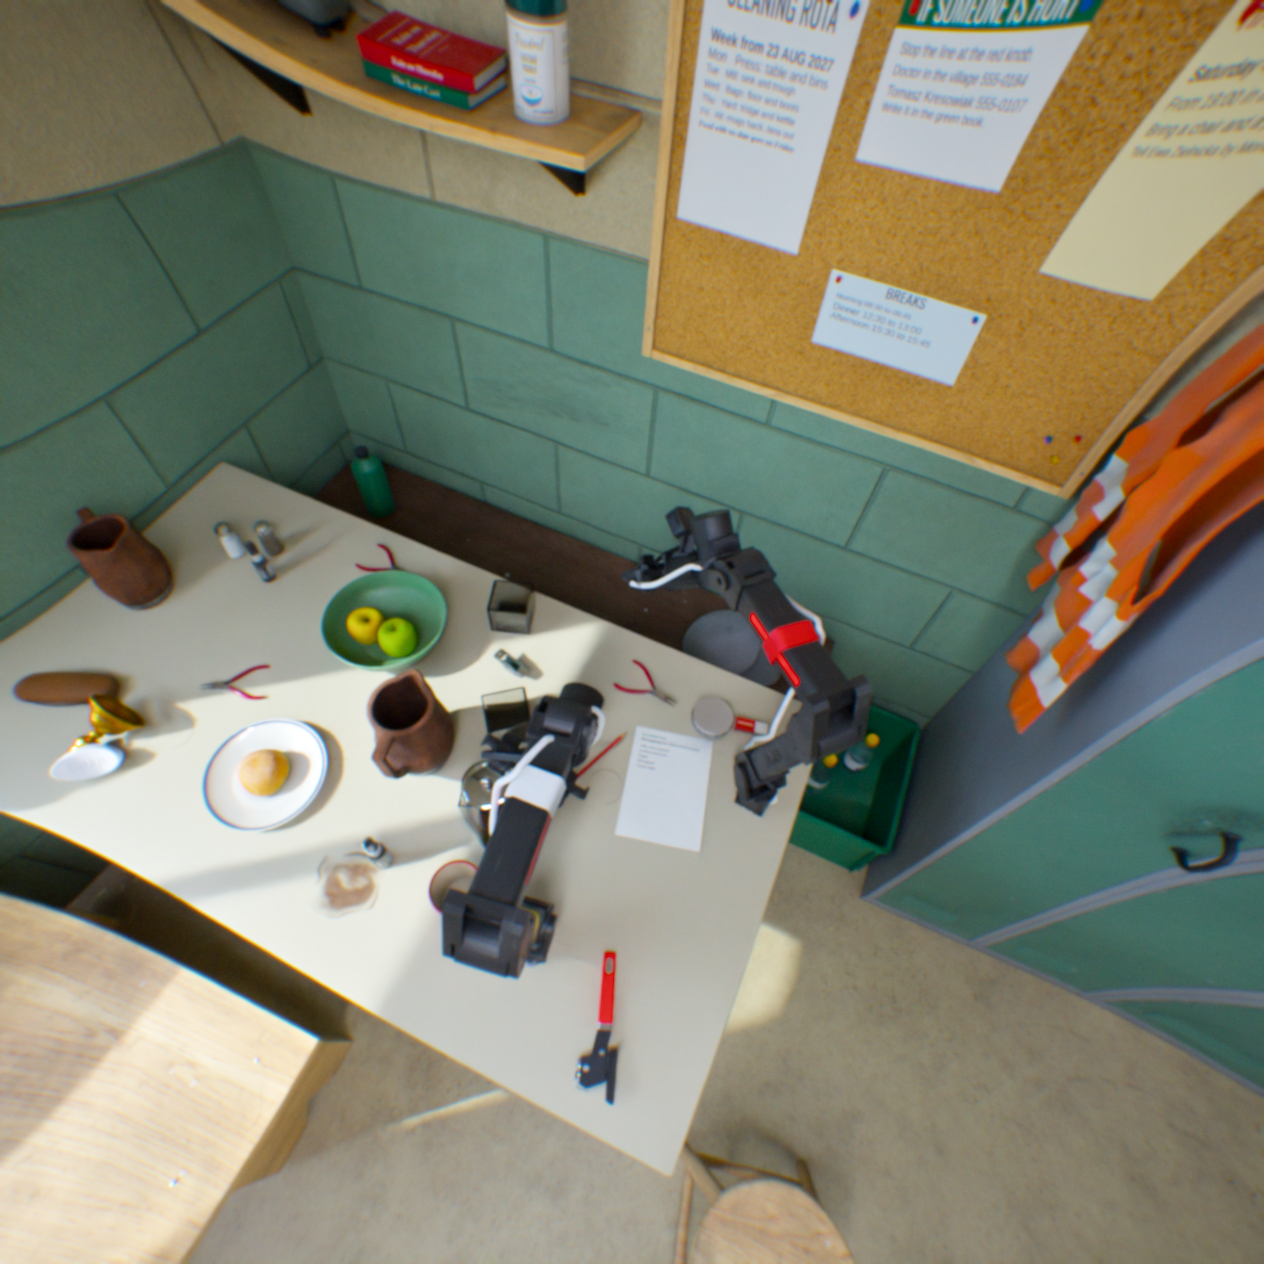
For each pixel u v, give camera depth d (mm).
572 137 962
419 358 1662
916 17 838
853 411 1262
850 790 2026
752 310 1196
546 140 951
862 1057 1647
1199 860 1092
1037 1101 1623
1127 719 923
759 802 1158
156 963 1270
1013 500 1280
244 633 1344
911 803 1749
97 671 1277
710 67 943
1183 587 918
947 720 1739
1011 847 1304
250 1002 1245
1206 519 830
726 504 1597
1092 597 939
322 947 1046
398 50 977
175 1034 1213
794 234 1067
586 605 1790
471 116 982
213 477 1567
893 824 1732
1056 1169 1566
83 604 1357
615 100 1041
